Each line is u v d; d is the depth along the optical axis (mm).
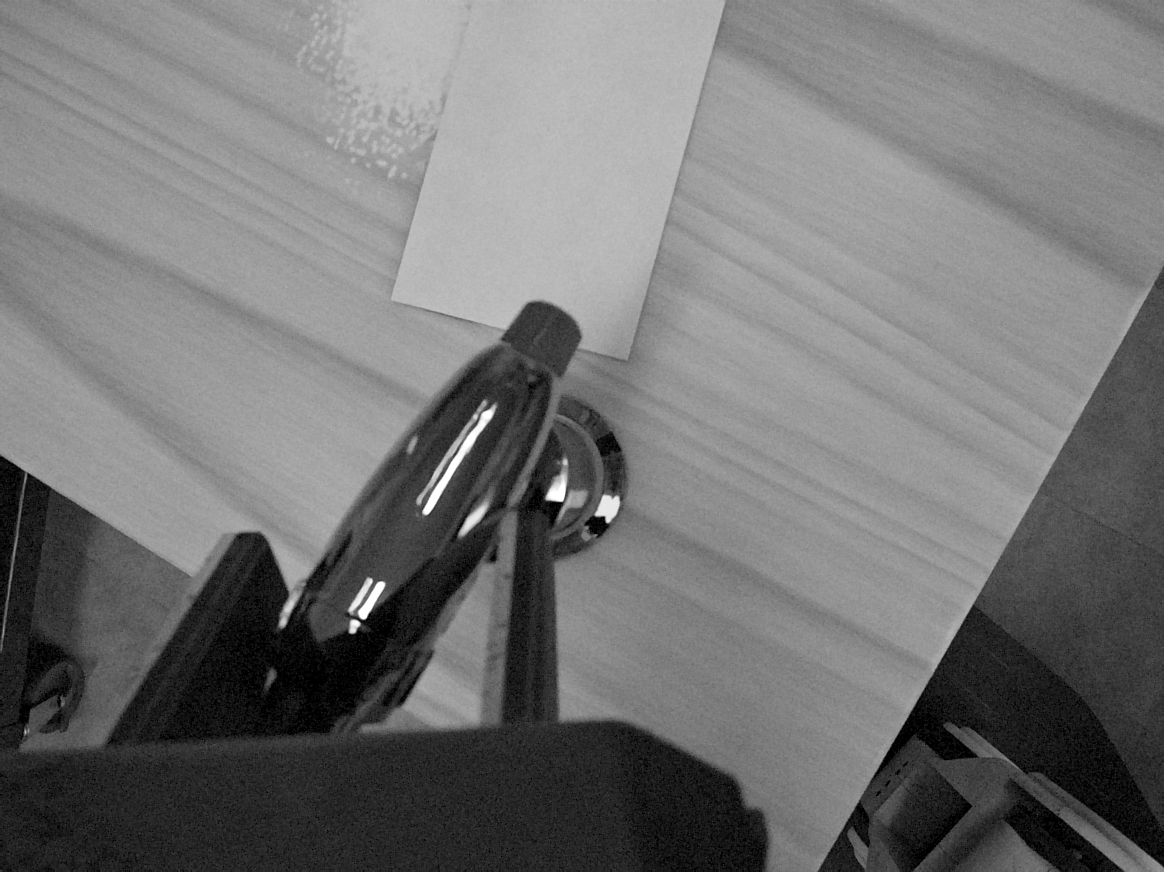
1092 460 1127
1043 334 286
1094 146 286
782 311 296
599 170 303
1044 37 289
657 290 301
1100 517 1123
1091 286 285
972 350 288
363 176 315
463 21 312
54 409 325
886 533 289
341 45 318
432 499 138
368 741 90
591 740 88
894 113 294
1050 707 962
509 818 81
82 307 325
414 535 137
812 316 295
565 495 182
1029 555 1131
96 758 91
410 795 84
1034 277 287
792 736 290
